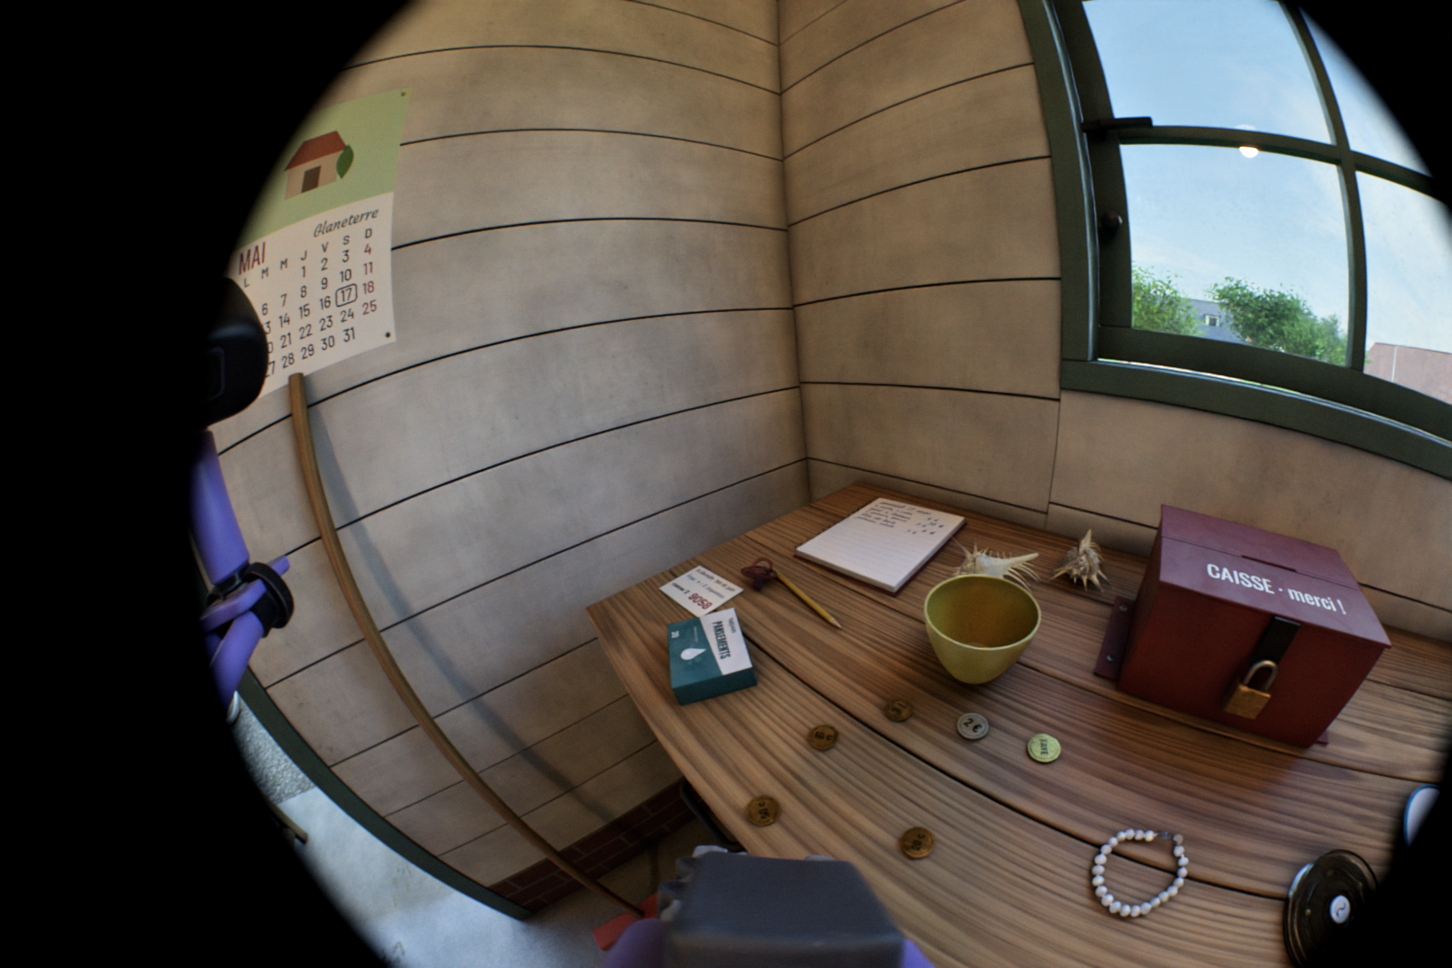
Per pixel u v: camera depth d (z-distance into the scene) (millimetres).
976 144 408
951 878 158
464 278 319
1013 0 239
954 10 296
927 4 310
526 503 471
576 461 524
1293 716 148
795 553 549
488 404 398
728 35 426
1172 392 366
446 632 377
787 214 689
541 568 502
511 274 371
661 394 611
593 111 349
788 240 713
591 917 472
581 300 465
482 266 334
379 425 272
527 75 237
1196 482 381
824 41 449
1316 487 257
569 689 554
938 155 452
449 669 378
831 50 453
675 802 775
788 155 627
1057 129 321
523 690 483
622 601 446
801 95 542
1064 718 258
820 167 593
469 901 346
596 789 600
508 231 343
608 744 623
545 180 351
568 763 551
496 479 428
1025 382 512
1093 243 402
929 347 598
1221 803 140
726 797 219
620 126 394
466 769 313
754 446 787
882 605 429
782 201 675
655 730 271
